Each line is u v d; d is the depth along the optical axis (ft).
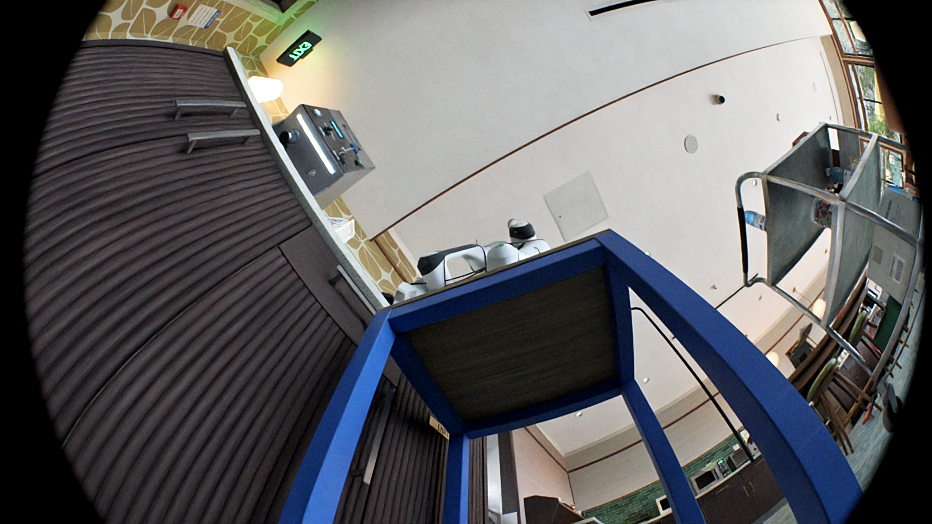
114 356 0.373
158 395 0.516
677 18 4.341
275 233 1.623
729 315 9.785
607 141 7.310
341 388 1.145
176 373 0.647
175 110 0.906
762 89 5.710
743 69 5.570
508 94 5.662
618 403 11.619
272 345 1.237
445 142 6.115
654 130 7.060
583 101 5.650
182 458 0.473
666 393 11.588
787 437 0.260
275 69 5.113
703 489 6.202
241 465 0.707
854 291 2.477
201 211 1.066
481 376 1.987
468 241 8.572
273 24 4.135
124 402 0.341
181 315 0.783
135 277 0.582
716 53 4.572
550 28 4.945
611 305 1.672
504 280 1.550
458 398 2.086
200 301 0.914
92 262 0.348
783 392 0.351
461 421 2.163
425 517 1.416
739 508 4.222
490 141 6.102
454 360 1.927
